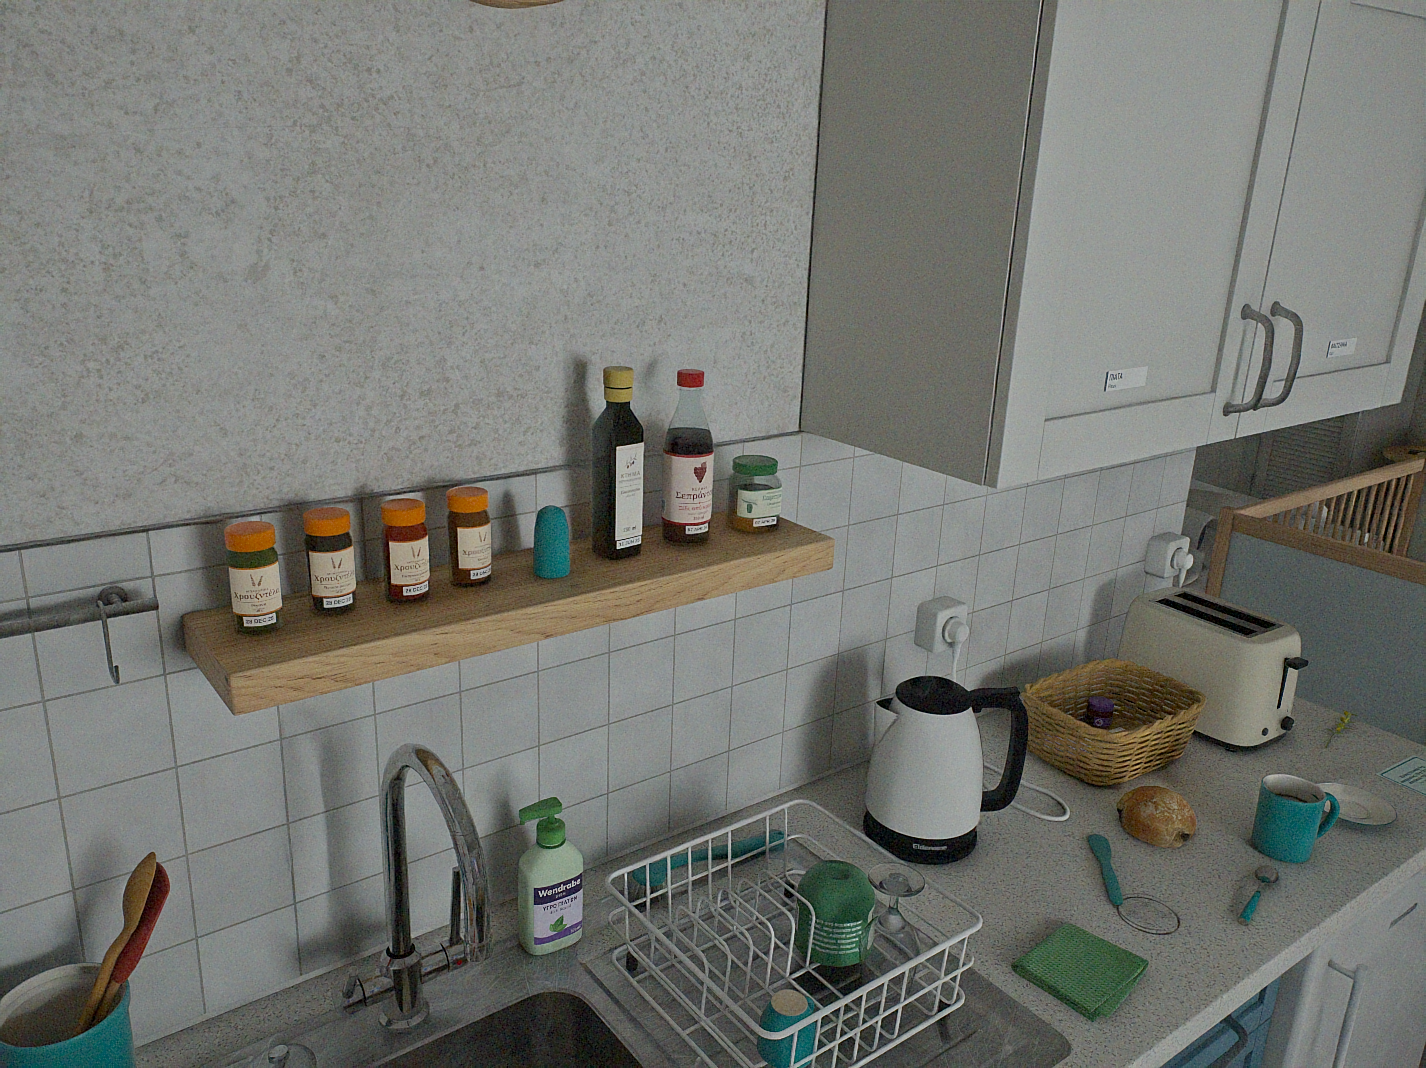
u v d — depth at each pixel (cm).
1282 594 305.3
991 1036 123.0
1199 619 187.9
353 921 128.7
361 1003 116.3
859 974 131.2
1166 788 161.3
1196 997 129.6
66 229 94.5
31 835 105.1
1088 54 115.1
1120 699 193.9
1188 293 139.6
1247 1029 149.1
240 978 122.1
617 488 123.1
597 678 140.5
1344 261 161.1
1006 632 191.7
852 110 133.9
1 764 101.9
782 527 139.5
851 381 141.3
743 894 140.6
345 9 102.8
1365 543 425.7
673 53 124.2
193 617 106.8
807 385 148.0
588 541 131.8
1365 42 148.2
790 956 126.1
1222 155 135.8
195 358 103.1
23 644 100.3
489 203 116.0
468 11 109.5
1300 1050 154.8
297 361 108.7
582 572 122.0
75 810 106.9
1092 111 119.2
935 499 170.8
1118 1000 127.3
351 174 107.0
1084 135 119.5
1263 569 308.3
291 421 109.9
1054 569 195.3
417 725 126.7
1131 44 120.0
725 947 120.2
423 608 110.9
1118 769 171.1
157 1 94.0
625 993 127.0
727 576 127.1
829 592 162.1
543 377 125.3
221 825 116.0
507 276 119.4
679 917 139.3
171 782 111.6
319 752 120.4
